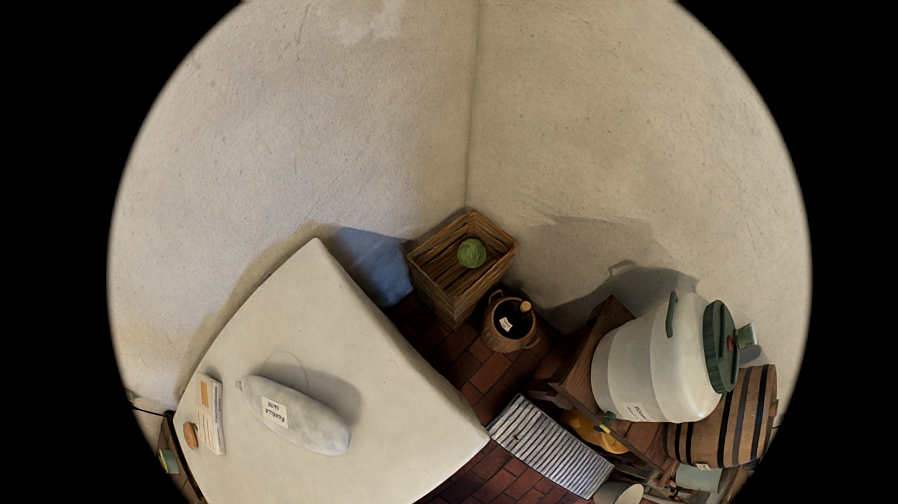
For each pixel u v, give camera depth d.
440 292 0.806
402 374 0.303
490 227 0.984
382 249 0.821
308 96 0.245
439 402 0.285
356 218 0.612
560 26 0.201
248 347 0.287
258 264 0.401
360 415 0.264
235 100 0.120
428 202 0.842
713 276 0.300
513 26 0.266
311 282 0.372
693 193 0.265
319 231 0.526
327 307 0.349
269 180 0.309
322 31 0.136
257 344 0.295
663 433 0.362
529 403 0.854
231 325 0.302
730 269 0.235
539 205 0.728
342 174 0.466
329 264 0.395
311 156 0.360
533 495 0.698
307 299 0.354
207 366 0.234
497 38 0.326
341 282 0.377
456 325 1.066
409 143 0.557
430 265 1.066
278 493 0.140
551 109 0.431
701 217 0.274
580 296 0.865
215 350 0.262
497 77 0.447
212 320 0.311
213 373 0.232
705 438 0.165
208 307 0.288
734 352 0.146
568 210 0.644
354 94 0.320
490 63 0.416
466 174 0.895
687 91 0.116
